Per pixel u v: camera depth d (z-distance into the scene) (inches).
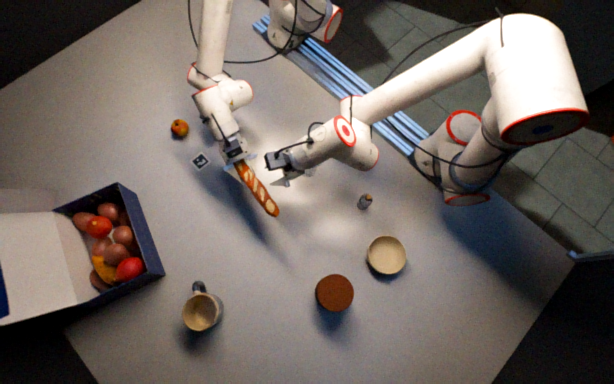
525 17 20.95
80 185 42.90
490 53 21.99
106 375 35.76
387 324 38.24
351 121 32.30
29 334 32.71
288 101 47.89
